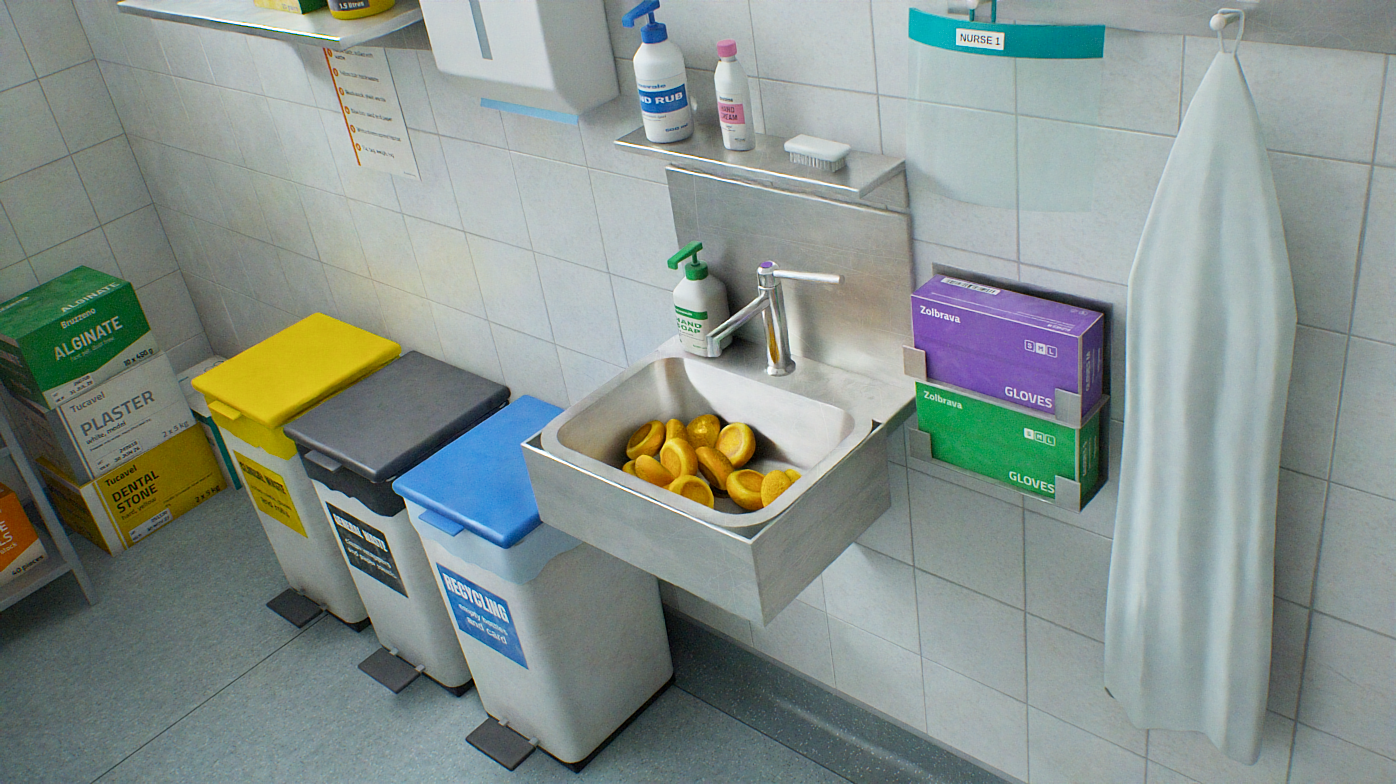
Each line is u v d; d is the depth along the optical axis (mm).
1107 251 1538
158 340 3531
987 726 2142
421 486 2258
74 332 3058
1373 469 1447
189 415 3328
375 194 2621
